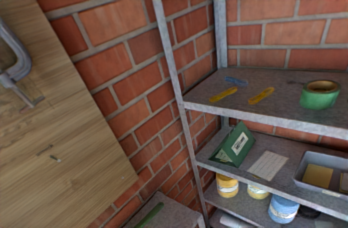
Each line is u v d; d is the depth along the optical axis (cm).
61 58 44.4
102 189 66.5
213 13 83.0
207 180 138.8
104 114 60.3
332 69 72.6
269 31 75.8
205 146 111.3
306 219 108.9
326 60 71.8
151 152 82.9
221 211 166.9
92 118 55.0
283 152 96.8
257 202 122.1
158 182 94.3
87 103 52.5
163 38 63.4
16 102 41.1
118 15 53.1
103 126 58.5
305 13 66.5
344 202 73.2
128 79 62.4
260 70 85.2
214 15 79.5
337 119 53.6
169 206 86.9
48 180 51.7
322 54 71.3
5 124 41.0
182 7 68.8
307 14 66.4
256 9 73.5
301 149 95.9
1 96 39.0
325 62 72.4
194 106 76.9
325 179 81.1
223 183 117.3
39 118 45.2
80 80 49.1
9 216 47.6
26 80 41.1
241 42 84.7
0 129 40.6
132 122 69.8
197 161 104.0
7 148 42.6
